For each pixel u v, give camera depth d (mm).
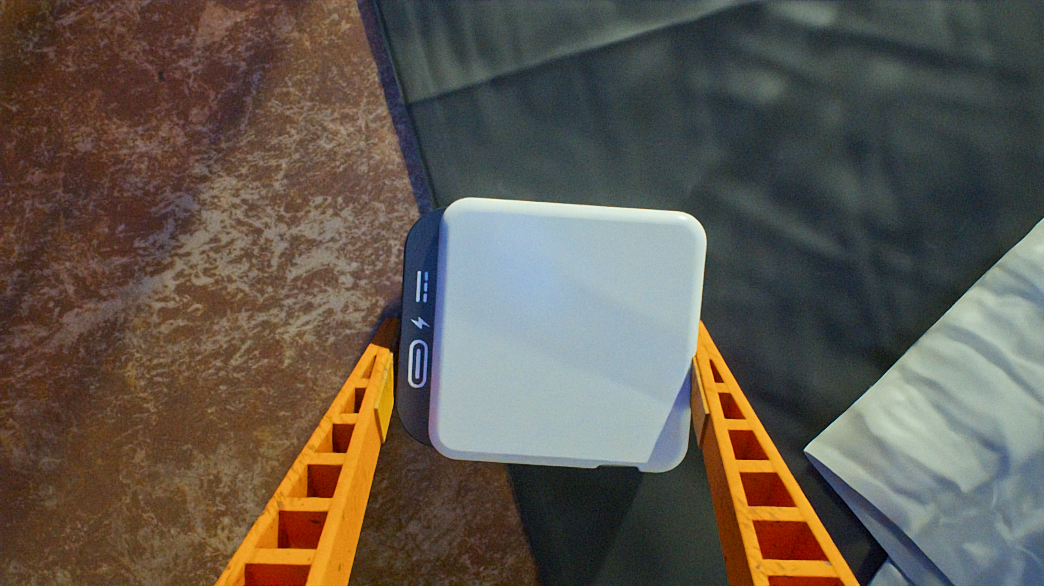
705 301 221
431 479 228
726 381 185
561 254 191
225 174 218
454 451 196
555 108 215
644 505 227
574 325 193
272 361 224
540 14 213
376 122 217
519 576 231
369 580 231
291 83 216
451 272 192
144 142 217
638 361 194
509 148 217
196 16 214
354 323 223
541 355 194
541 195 218
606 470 226
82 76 216
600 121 216
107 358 224
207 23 214
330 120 217
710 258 220
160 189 219
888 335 222
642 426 196
